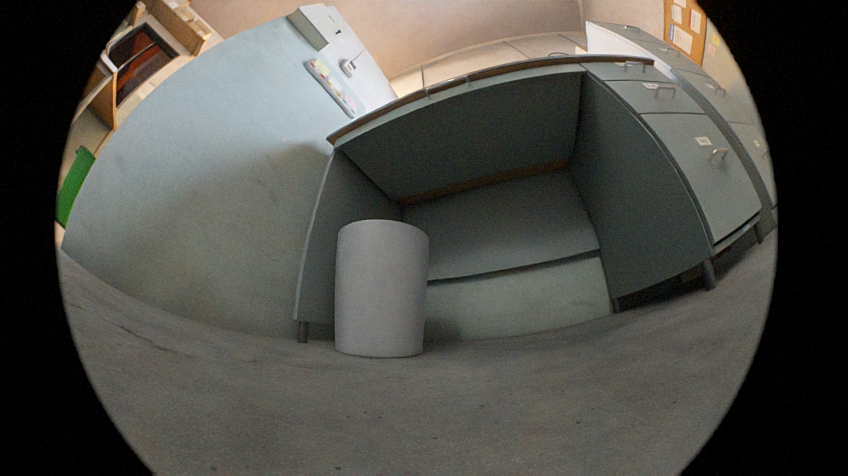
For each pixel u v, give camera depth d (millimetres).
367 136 659
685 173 145
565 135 599
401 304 407
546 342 359
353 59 1082
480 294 837
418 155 749
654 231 281
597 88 349
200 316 254
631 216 384
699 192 118
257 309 403
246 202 433
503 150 708
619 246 475
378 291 400
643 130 239
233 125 388
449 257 925
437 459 51
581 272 669
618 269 488
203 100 277
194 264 273
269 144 516
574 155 701
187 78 204
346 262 440
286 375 150
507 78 457
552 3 1090
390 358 355
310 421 74
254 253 436
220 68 299
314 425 71
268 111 506
